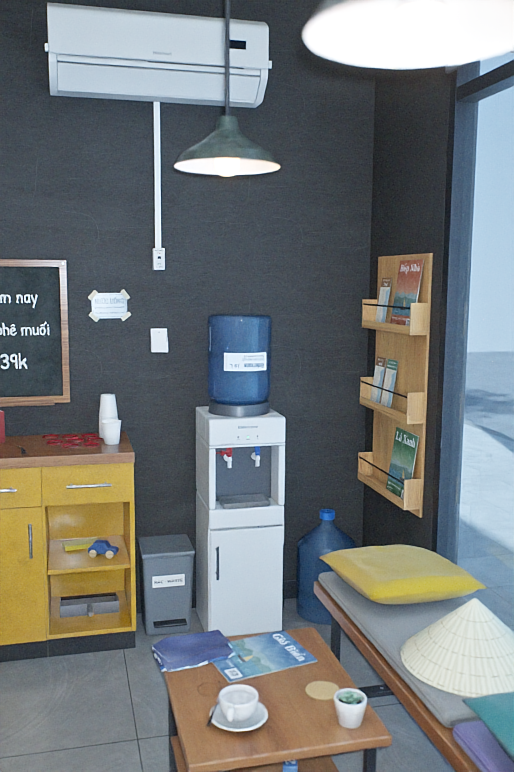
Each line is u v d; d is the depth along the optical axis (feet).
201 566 10.824
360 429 11.852
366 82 11.110
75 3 10.020
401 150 10.340
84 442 10.187
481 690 6.456
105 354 10.747
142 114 10.418
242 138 5.914
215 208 10.835
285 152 10.966
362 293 11.549
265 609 10.492
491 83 8.147
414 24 2.688
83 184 10.359
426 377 9.762
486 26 2.956
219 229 10.890
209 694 6.626
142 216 10.606
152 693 9.182
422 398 9.790
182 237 10.780
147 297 10.778
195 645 7.410
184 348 11.007
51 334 10.493
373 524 11.661
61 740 8.236
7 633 9.635
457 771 5.905
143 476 11.123
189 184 10.701
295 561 11.897
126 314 10.734
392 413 10.215
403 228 10.346
